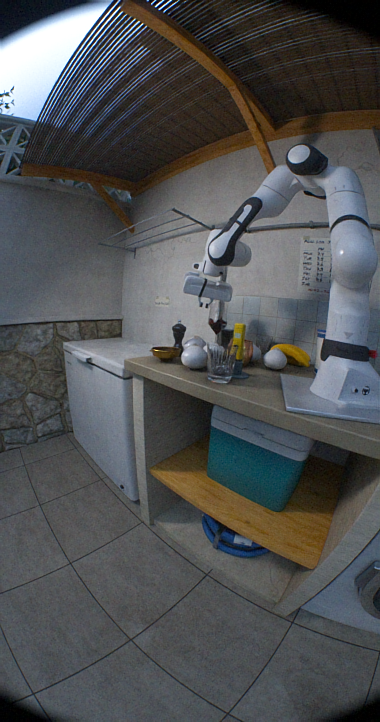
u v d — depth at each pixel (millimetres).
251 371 715
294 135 673
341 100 354
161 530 939
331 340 449
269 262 990
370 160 496
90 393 1166
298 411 400
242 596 581
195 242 1268
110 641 339
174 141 944
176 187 1284
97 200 1423
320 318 872
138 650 325
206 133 857
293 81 337
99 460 1283
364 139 459
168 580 659
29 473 1139
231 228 572
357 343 408
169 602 553
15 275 1146
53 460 1334
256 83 402
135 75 354
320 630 348
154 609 513
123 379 900
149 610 506
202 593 603
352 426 341
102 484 1213
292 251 900
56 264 1364
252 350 759
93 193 1337
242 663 280
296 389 521
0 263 1032
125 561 727
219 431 751
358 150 510
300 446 560
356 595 330
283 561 704
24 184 927
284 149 749
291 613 463
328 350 457
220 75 347
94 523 909
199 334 1365
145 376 693
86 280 1596
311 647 285
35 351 1384
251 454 676
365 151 489
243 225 548
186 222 1285
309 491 729
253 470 679
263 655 301
